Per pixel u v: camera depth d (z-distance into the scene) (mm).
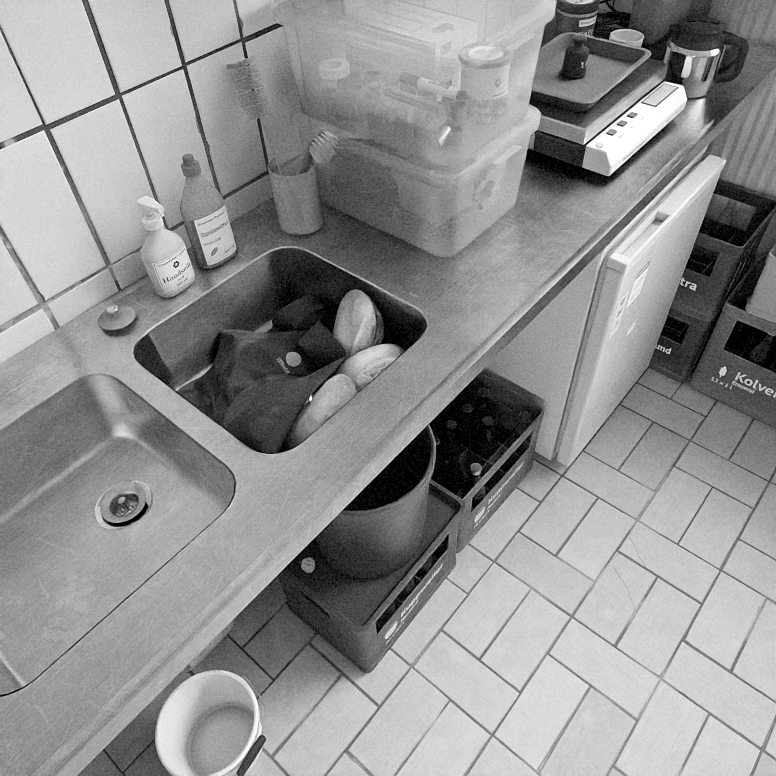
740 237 2115
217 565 801
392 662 1686
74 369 1036
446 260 1179
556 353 1733
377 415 948
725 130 1987
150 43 995
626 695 1610
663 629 1713
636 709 1588
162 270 1096
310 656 1705
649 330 1971
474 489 1678
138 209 1114
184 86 1072
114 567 960
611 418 2181
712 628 1709
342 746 1562
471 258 1180
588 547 1876
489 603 1779
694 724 1562
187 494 1038
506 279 1137
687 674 1637
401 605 1615
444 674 1661
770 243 2098
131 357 1049
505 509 1970
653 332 2037
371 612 1471
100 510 1022
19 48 863
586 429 1939
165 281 1112
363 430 931
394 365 1012
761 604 1746
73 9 891
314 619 1660
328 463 895
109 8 926
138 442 1106
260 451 1007
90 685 713
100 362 1044
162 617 761
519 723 1579
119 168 1052
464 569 1847
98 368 1035
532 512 1961
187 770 1485
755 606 1743
